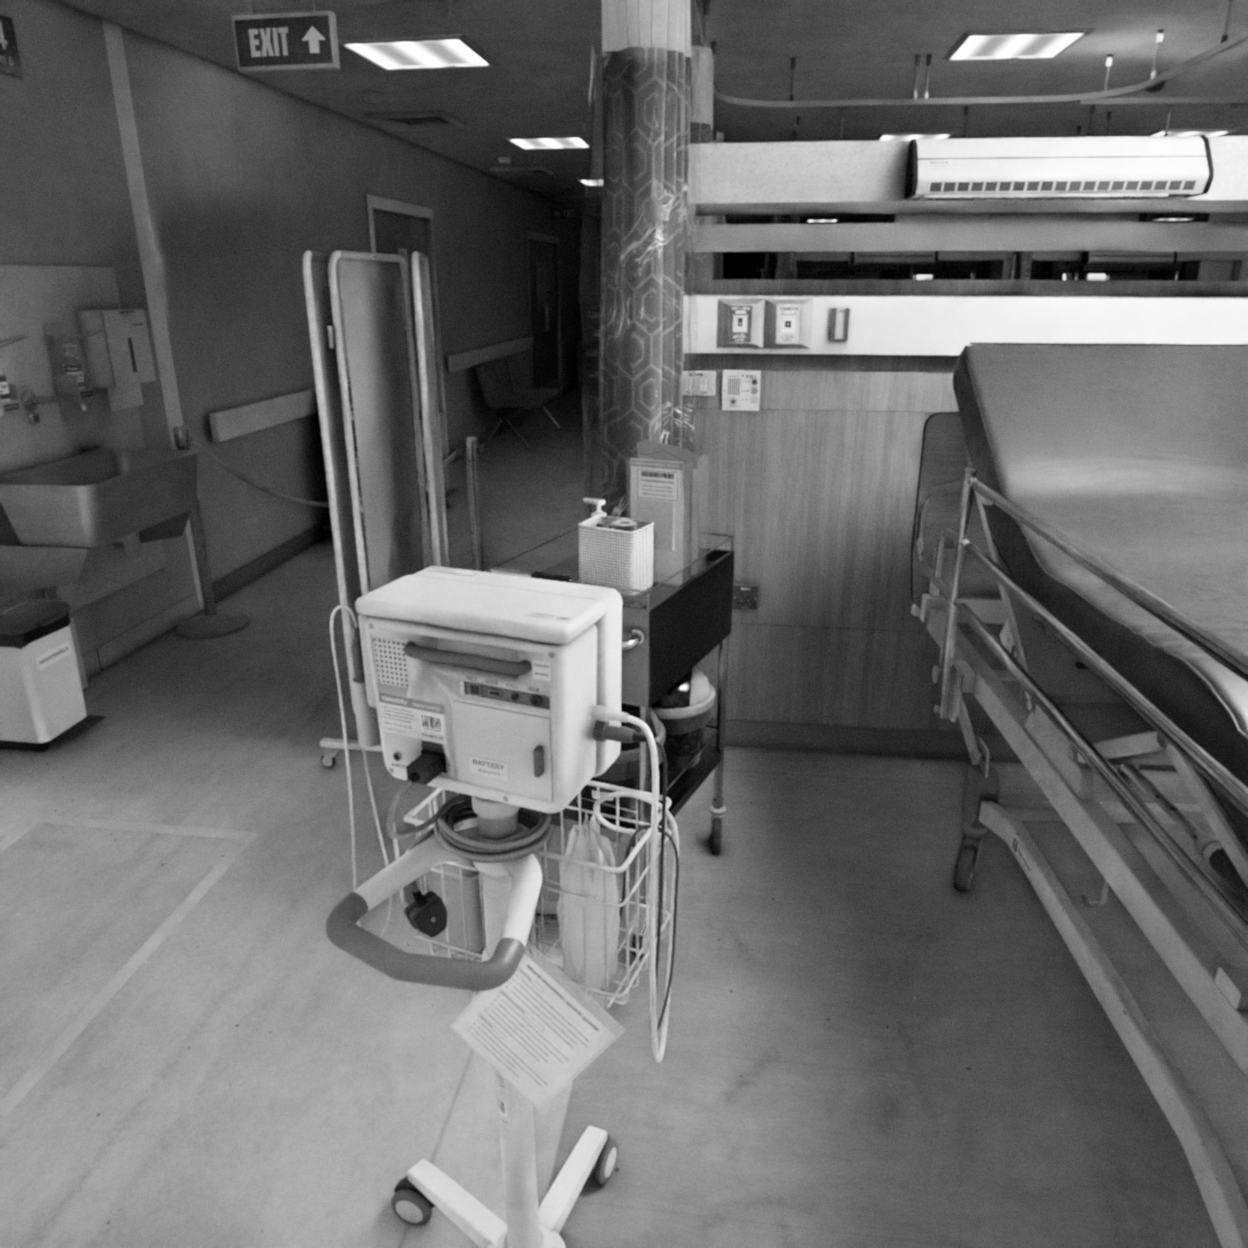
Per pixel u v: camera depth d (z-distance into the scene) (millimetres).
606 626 1030
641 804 2123
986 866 2582
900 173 2544
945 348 2685
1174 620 1201
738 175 2600
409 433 3198
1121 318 2595
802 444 2873
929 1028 2020
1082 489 2028
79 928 2340
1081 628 1612
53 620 3161
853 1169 1697
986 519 2130
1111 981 1674
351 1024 2037
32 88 3389
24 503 3194
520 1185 1321
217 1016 2059
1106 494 2016
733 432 2889
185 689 3731
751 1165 1706
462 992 2130
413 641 1016
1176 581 1695
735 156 2584
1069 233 2960
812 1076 1900
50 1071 1910
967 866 2418
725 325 2727
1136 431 2124
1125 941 2282
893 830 2756
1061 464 2070
